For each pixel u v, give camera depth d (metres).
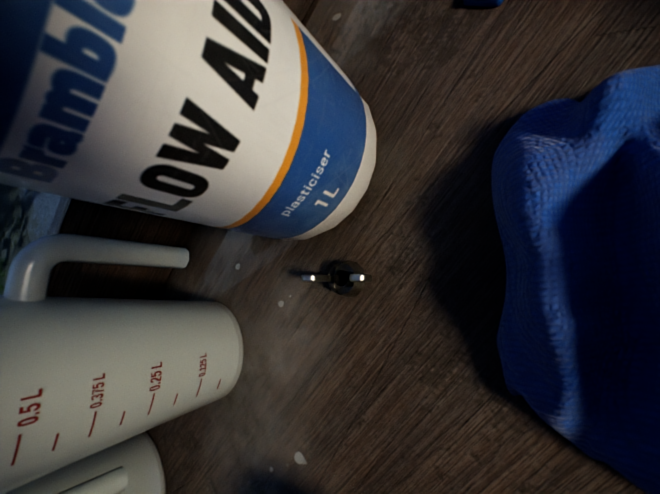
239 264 0.227
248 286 0.219
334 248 0.181
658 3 0.113
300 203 0.135
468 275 0.138
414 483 0.140
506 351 0.115
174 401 0.169
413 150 0.160
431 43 0.162
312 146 0.119
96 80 0.065
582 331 0.090
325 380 0.173
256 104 0.094
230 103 0.087
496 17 0.145
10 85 0.058
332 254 0.181
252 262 0.220
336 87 0.126
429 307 0.146
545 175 0.098
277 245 0.208
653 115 0.094
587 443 0.099
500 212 0.117
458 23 0.155
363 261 0.169
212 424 0.223
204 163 0.094
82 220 0.202
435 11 0.163
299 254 0.196
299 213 0.141
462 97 0.149
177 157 0.088
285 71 0.099
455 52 0.154
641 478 0.085
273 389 0.194
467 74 0.149
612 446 0.092
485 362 0.130
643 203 0.092
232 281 0.229
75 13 0.058
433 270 0.147
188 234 0.264
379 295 0.161
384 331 0.157
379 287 0.162
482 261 0.135
